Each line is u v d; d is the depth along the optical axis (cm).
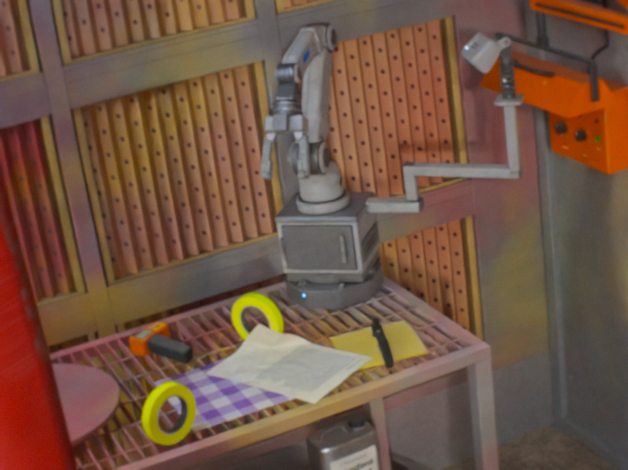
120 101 308.4
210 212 330.0
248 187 330.3
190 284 329.3
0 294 88.0
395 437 372.5
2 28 292.6
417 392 371.1
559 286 376.2
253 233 335.4
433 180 356.3
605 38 317.1
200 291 331.1
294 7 320.3
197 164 322.2
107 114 308.1
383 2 329.5
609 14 280.9
